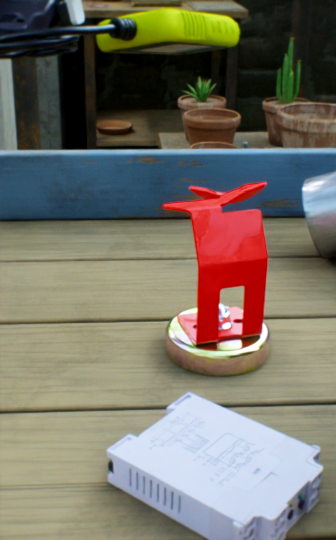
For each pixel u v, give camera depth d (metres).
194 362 0.557
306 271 0.728
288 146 1.858
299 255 0.765
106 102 3.777
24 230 0.819
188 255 0.761
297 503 0.416
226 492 0.409
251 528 0.395
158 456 0.436
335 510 0.430
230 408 0.520
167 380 0.552
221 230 0.539
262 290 0.555
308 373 0.562
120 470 0.438
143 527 0.416
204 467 0.427
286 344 0.601
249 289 0.551
